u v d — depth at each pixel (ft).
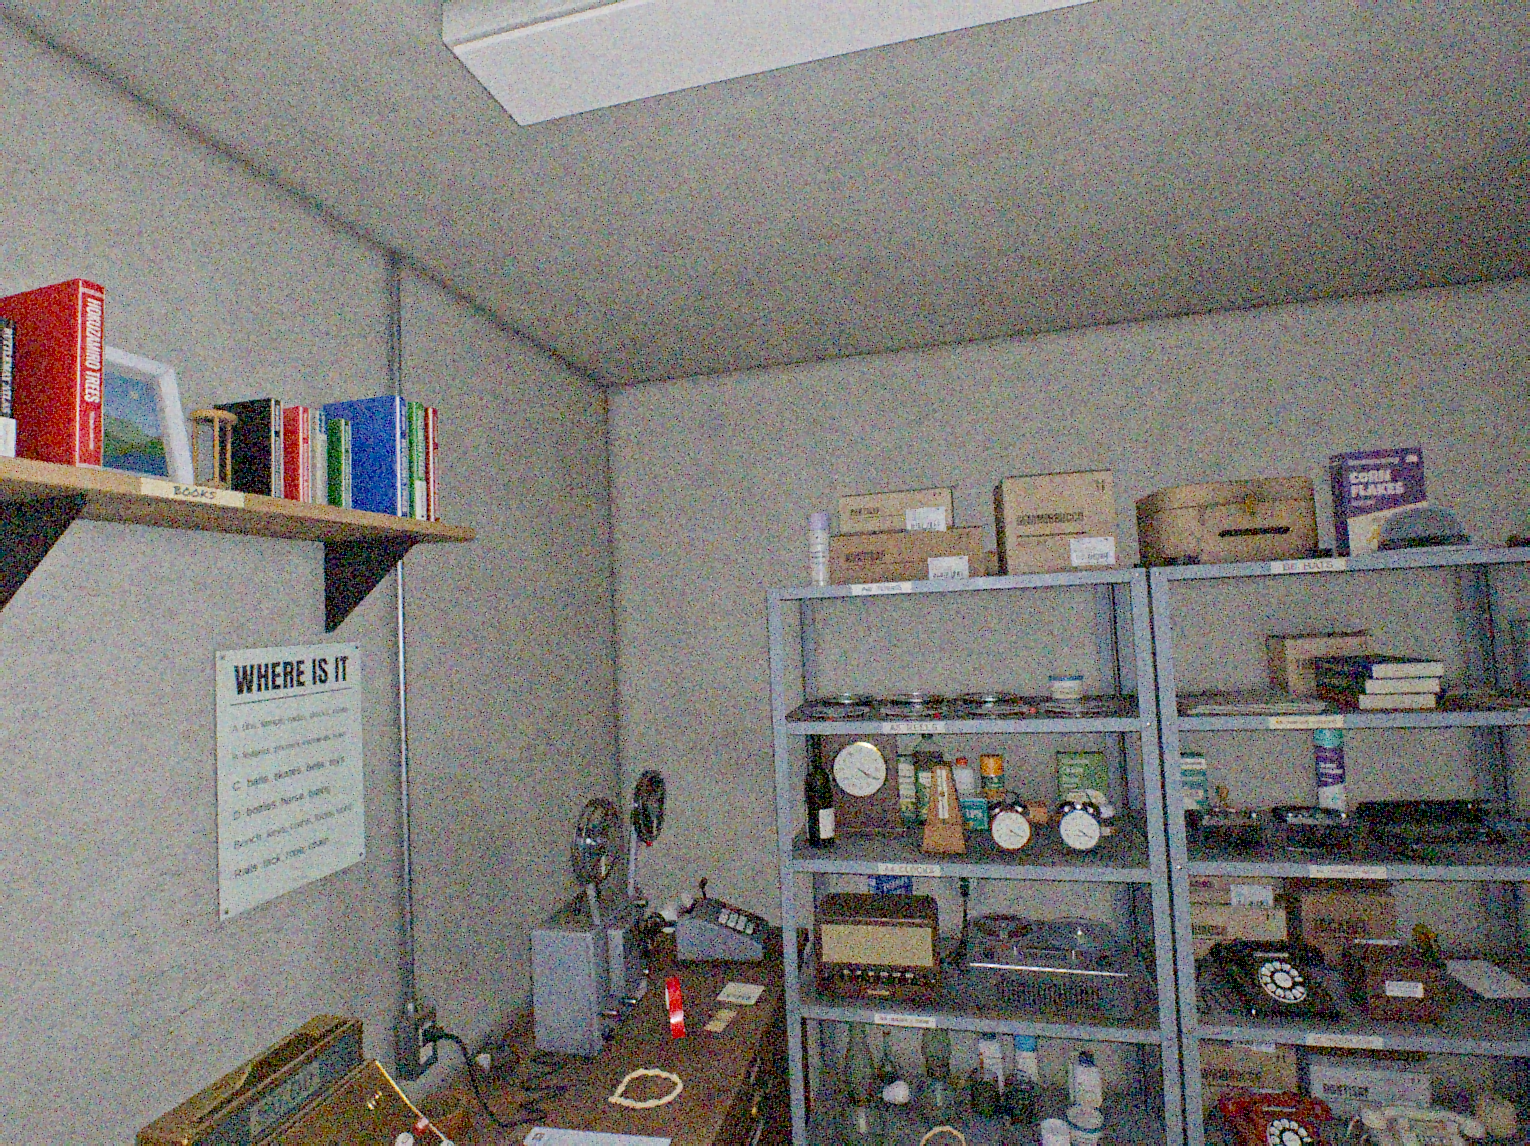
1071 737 7.221
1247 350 7.000
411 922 4.950
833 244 5.433
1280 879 6.734
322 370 4.600
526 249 5.282
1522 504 6.411
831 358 7.944
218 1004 3.695
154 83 3.465
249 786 3.939
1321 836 5.517
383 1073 3.675
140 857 3.387
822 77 3.693
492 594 6.201
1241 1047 6.276
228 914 3.772
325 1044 3.466
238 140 3.919
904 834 6.733
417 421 4.570
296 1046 3.340
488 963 5.832
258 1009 3.906
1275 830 6.144
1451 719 5.193
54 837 3.059
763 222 5.075
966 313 6.861
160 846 3.479
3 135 3.010
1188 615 7.022
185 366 3.742
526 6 2.998
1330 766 6.396
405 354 5.341
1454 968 5.987
